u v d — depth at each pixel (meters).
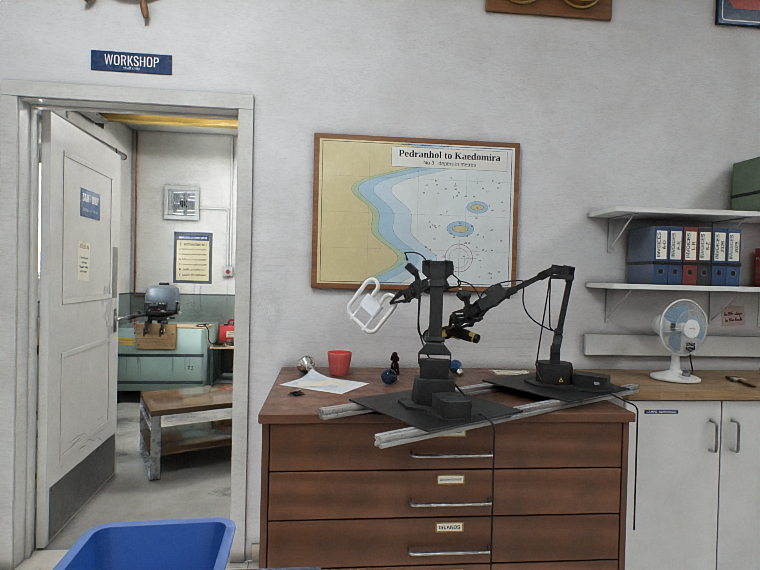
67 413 2.604
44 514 2.406
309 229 2.345
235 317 2.307
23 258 2.258
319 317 2.358
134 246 5.750
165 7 2.261
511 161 2.410
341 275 2.342
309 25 2.325
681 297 2.534
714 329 2.555
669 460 2.060
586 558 1.686
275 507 1.581
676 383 2.180
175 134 5.783
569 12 2.426
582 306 2.484
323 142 2.320
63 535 2.538
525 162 2.440
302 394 1.806
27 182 2.275
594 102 2.467
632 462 2.045
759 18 2.519
